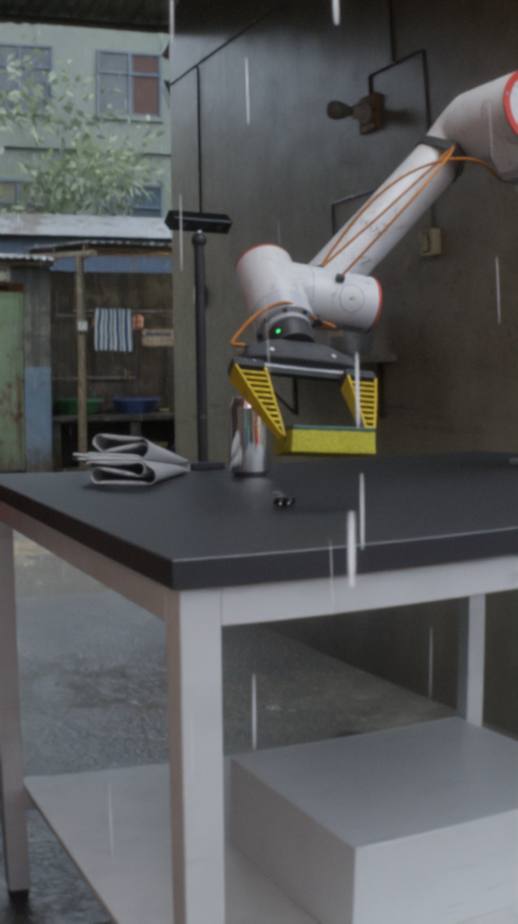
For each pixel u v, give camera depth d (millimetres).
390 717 2888
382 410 3359
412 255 3226
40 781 1825
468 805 1298
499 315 2820
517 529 1068
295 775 1460
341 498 1415
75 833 1585
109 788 1795
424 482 1588
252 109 4325
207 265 4745
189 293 4942
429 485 1540
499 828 1255
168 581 952
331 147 3708
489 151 1637
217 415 4613
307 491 1520
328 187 3726
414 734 1617
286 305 1416
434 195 1699
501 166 1623
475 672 2126
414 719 2855
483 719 2788
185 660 952
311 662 3556
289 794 1385
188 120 4988
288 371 1371
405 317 3257
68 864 1948
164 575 963
